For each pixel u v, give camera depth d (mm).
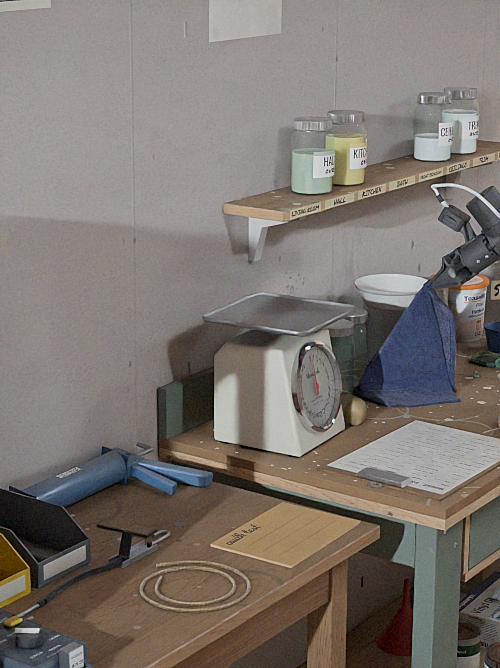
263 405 2649
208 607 2146
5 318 2387
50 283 2457
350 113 2930
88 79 2453
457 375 3102
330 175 2863
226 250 2828
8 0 2283
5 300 2380
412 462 2619
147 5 2540
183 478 2572
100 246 2541
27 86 2345
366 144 2952
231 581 2220
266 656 3165
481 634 3182
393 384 2961
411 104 3285
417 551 2519
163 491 2533
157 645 2038
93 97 2469
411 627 3320
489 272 3421
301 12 2900
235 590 2198
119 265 2588
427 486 2515
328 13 2974
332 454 2668
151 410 2722
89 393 2578
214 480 2732
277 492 2658
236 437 2692
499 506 2671
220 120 2750
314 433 2681
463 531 2582
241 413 2675
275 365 2619
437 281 2910
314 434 2680
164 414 2725
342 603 2439
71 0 2393
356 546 2373
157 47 2578
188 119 2676
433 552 2502
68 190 2457
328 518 2439
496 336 3230
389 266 3318
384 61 3168
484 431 2784
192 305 2771
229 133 2778
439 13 3319
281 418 2637
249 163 2843
